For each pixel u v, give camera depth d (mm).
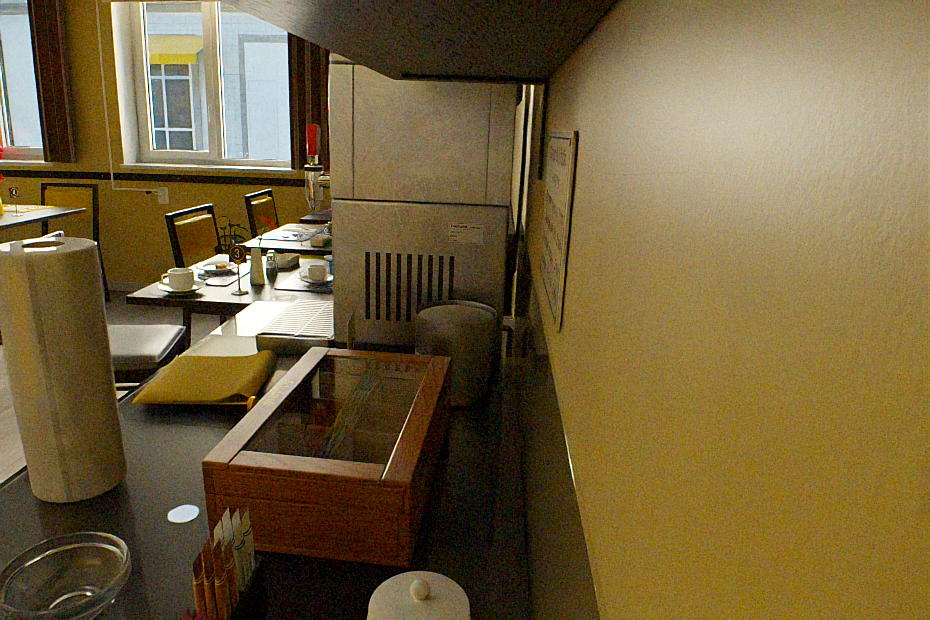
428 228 1022
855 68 89
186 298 1959
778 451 108
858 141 88
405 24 379
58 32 4121
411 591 444
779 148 114
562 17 333
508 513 692
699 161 162
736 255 133
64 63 4137
